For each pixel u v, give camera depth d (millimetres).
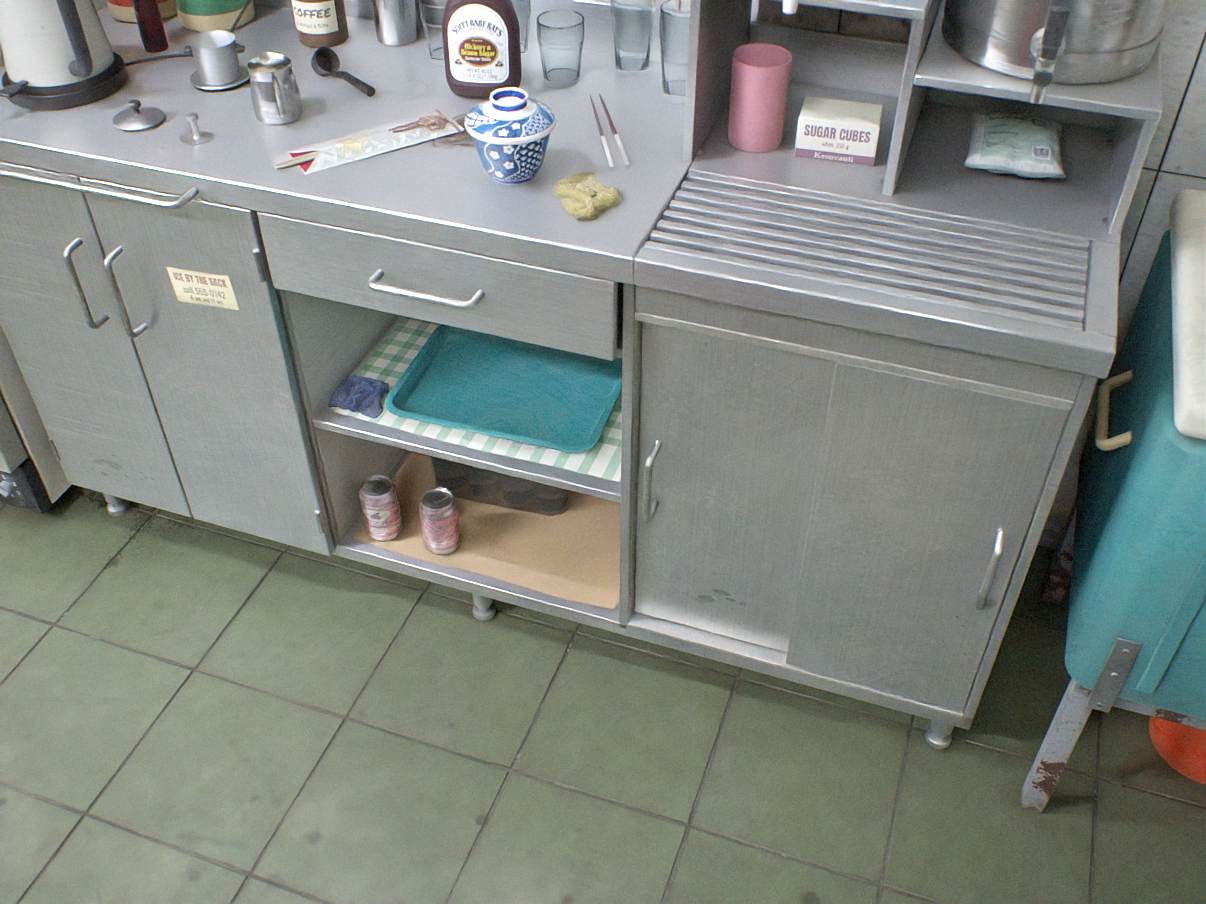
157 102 1734
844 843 1774
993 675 2011
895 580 1661
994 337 1316
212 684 1993
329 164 1586
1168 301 1505
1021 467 1459
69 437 2095
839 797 1834
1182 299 1415
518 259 1475
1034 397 1382
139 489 2127
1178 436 1306
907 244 1442
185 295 1742
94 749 1895
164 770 1867
